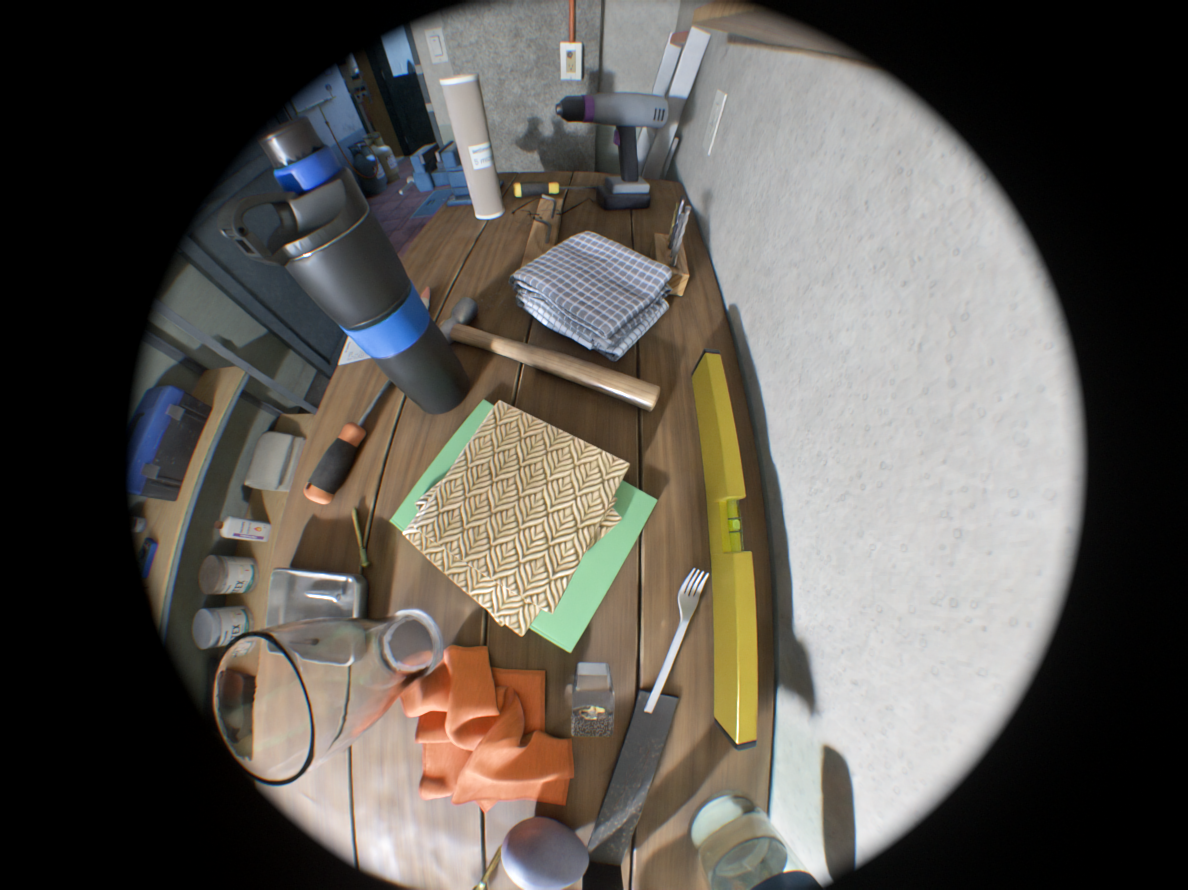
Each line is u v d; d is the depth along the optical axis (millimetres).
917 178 99
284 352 1083
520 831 145
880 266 143
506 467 252
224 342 757
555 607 215
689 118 499
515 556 225
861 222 150
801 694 196
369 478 272
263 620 202
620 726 211
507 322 359
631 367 345
